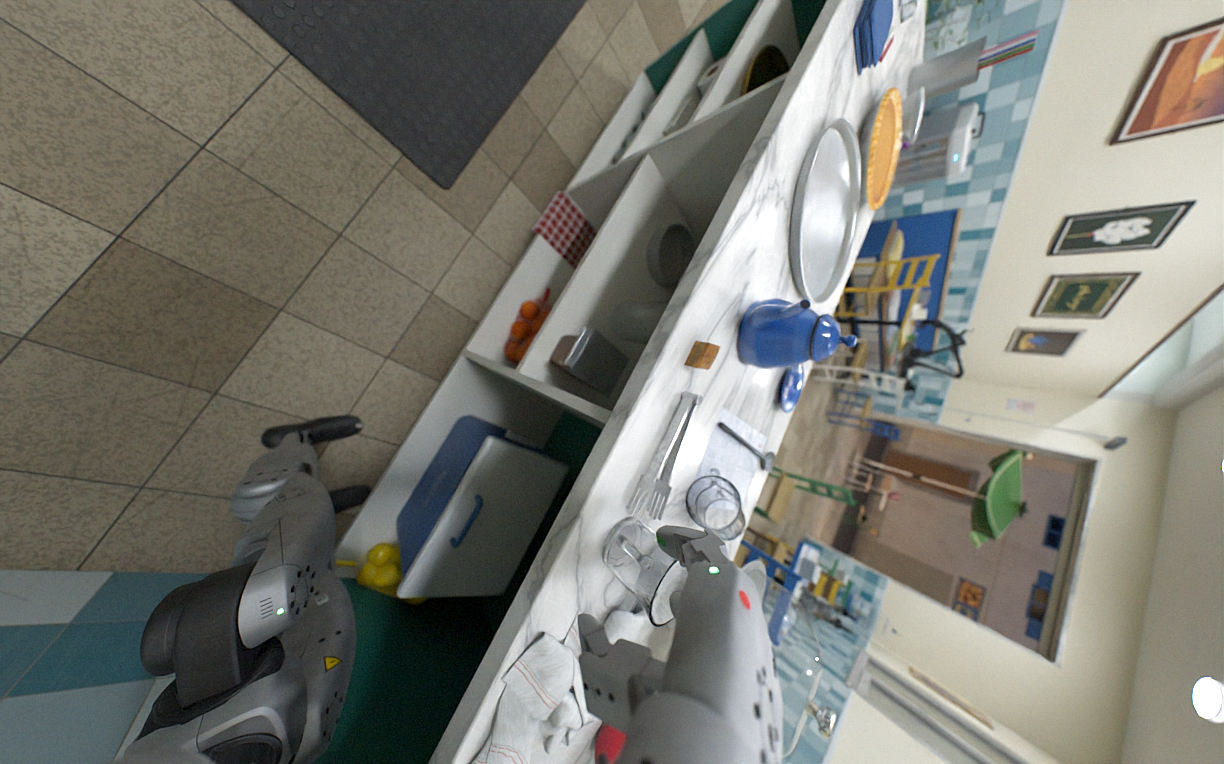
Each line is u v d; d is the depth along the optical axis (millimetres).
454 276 1014
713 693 120
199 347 705
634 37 1265
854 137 609
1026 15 1901
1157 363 3930
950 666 3853
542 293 1114
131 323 641
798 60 501
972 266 3366
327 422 858
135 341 649
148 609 658
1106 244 2670
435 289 986
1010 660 3621
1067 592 3635
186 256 669
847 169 666
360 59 770
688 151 740
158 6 591
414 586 733
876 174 723
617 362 695
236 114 673
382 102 811
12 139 530
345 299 851
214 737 298
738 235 444
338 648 496
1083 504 3895
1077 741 3183
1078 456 3992
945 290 3714
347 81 763
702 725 105
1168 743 2632
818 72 500
